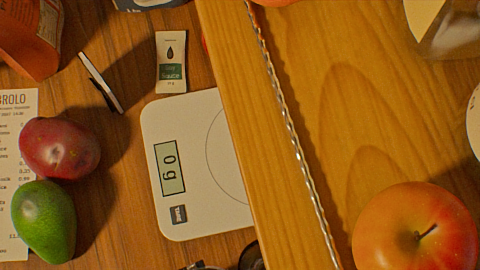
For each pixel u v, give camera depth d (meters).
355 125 0.422
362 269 0.363
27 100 0.824
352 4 0.441
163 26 0.845
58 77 0.831
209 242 0.783
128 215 0.791
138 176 0.802
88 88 0.827
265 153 0.419
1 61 0.836
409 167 0.416
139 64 0.834
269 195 0.413
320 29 0.437
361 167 0.416
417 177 0.415
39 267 0.778
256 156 0.418
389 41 0.435
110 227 0.788
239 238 0.784
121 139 0.812
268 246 0.406
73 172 0.751
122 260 0.779
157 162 0.784
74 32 0.844
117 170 0.804
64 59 0.836
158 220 0.770
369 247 0.355
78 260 0.780
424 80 0.429
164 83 0.822
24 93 0.826
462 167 0.416
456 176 0.414
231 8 0.441
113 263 0.779
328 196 0.412
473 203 0.411
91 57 0.837
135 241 0.784
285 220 0.409
